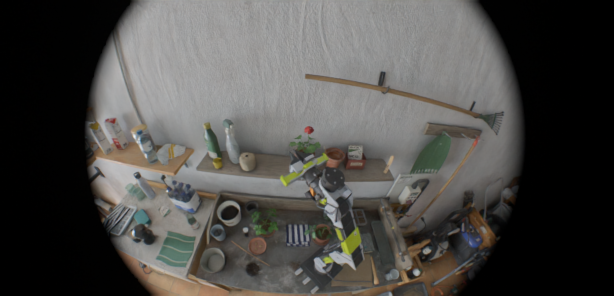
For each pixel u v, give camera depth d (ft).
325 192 1.404
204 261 2.267
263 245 2.842
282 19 1.716
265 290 2.109
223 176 3.238
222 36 1.791
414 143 2.767
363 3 1.582
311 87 2.222
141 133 2.000
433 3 1.459
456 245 4.452
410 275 3.849
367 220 3.480
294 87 2.220
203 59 1.942
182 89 2.164
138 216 2.511
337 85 2.204
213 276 2.146
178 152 2.608
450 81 2.058
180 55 1.875
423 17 1.588
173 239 2.436
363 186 3.399
